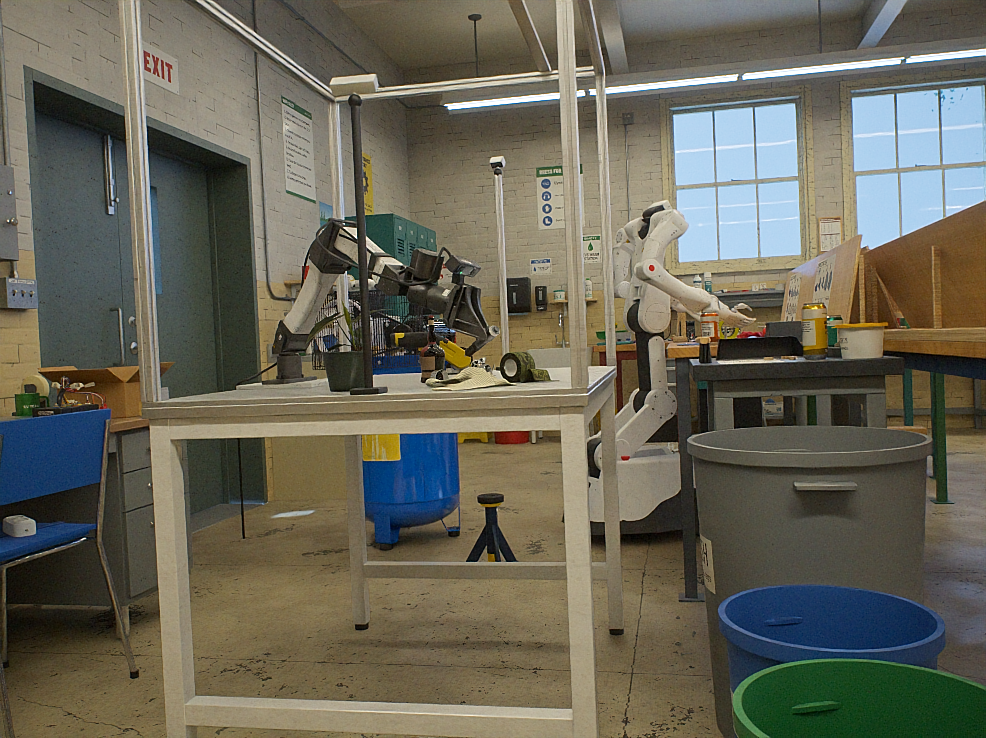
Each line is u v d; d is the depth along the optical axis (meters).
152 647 2.816
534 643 2.696
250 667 2.598
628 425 4.029
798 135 7.969
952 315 2.601
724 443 2.249
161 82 4.454
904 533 1.822
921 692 1.287
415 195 8.628
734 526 1.897
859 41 7.738
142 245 1.763
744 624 1.691
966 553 3.520
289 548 4.141
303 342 2.210
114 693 2.443
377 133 7.762
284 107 5.879
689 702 2.216
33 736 2.185
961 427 7.685
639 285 4.149
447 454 4.083
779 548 1.827
